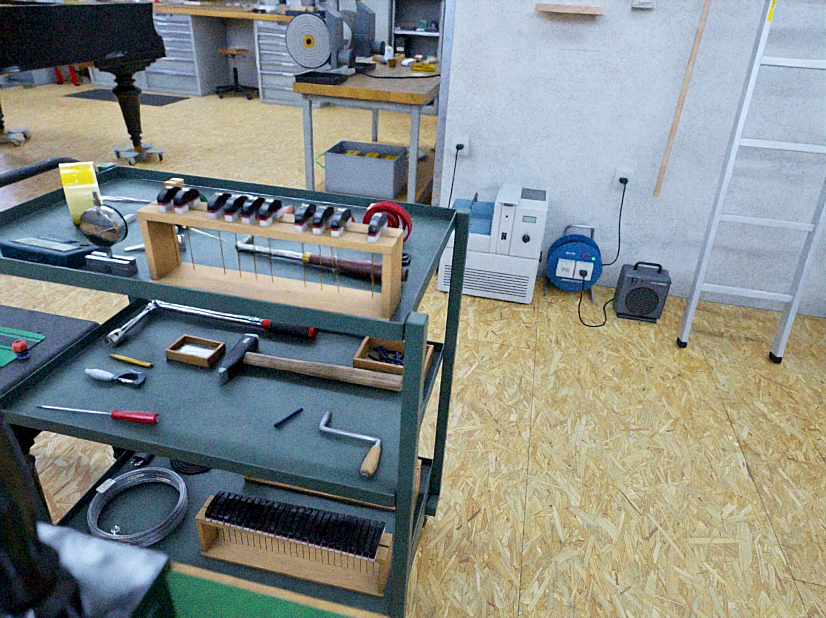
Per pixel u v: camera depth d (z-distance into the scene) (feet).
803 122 7.418
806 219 7.977
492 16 7.639
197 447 3.129
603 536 4.906
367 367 3.746
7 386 3.809
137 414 3.246
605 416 6.305
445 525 4.921
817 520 5.183
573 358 7.276
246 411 3.407
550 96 7.956
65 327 4.447
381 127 18.313
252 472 2.956
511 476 5.456
